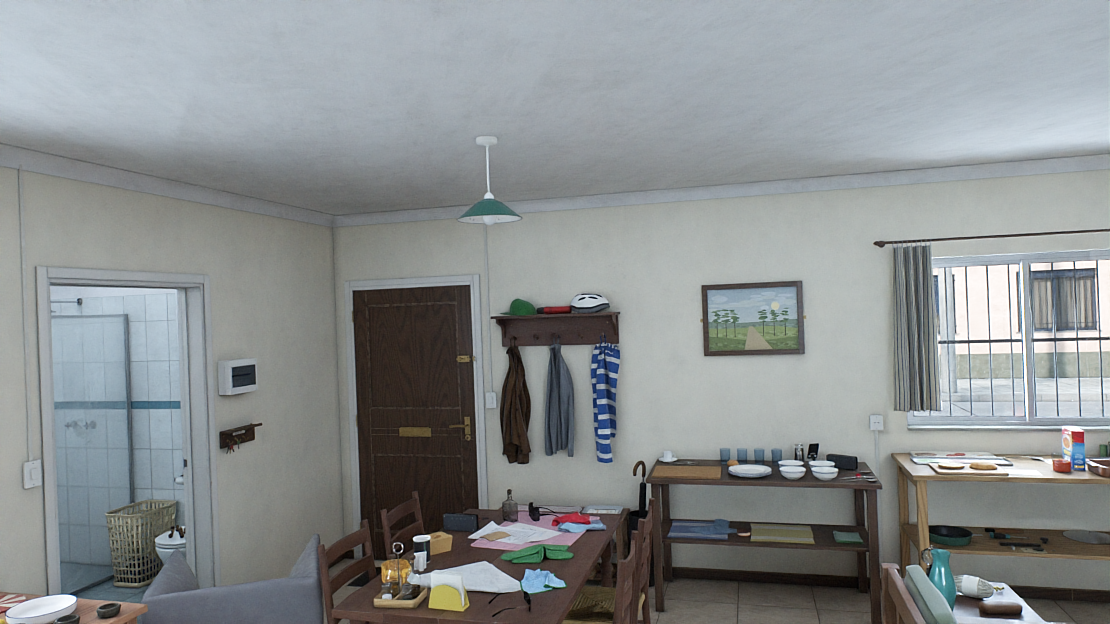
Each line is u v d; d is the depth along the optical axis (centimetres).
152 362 555.1
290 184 423.6
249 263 468.2
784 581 478.3
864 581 458.4
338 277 563.4
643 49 223.9
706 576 491.4
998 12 205.2
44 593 325.4
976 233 448.0
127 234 376.5
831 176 462.4
